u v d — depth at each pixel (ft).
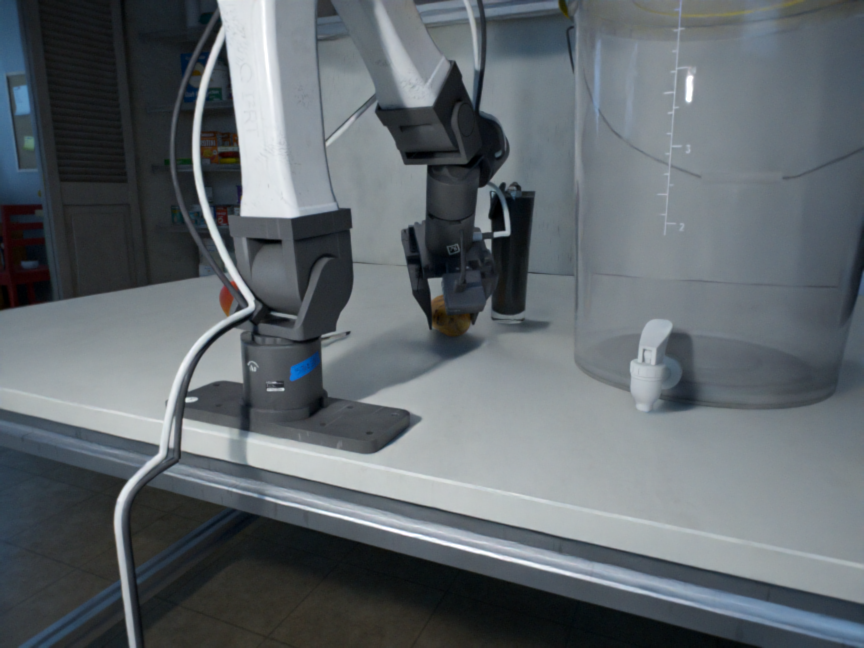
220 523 4.475
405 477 1.305
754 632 1.104
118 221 9.426
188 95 10.713
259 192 1.443
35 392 1.803
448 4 4.278
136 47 10.180
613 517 1.134
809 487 1.242
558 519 1.180
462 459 1.367
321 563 5.201
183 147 11.317
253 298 1.506
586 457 1.381
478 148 2.022
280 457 1.438
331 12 7.492
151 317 2.889
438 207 2.126
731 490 1.229
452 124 1.905
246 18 1.322
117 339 2.456
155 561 4.010
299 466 1.420
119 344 2.376
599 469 1.321
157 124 10.725
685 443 1.460
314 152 1.469
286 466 1.436
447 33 4.497
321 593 4.810
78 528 5.711
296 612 4.590
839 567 0.994
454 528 1.361
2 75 14.332
